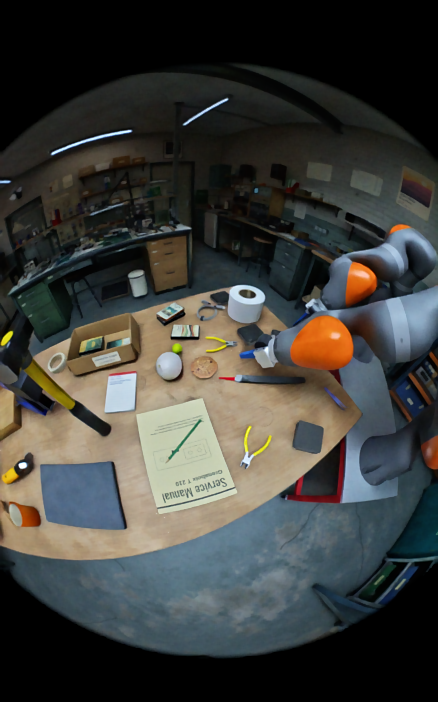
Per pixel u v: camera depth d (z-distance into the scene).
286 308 2.251
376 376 0.815
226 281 2.585
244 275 2.756
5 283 1.625
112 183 2.038
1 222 0.966
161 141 1.657
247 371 0.632
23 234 1.642
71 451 0.407
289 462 0.443
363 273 0.382
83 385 0.555
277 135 1.185
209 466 0.431
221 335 0.734
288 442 0.481
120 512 0.317
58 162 0.939
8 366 0.135
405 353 0.217
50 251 2.376
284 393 0.584
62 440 0.421
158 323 0.764
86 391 0.542
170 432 0.483
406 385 1.203
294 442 0.465
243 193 2.326
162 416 0.511
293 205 1.965
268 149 1.530
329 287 0.489
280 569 0.600
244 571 0.615
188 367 0.631
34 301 1.318
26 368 0.190
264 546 0.742
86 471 0.366
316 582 0.447
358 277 0.394
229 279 2.632
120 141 1.293
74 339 0.601
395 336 0.222
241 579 0.568
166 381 0.591
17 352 0.159
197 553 0.710
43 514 0.243
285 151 1.358
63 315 1.718
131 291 2.359
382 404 0.701
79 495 0.317
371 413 0.673
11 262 1.784
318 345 0.350
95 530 0.273
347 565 0.480
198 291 2.370
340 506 0.865
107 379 0.579
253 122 1.069
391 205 0.791
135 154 1.713
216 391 0.579
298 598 0.362
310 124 0.661
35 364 0.210
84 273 2.000
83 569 0.415
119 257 2.136
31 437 0.395
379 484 0.443
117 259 2.142
